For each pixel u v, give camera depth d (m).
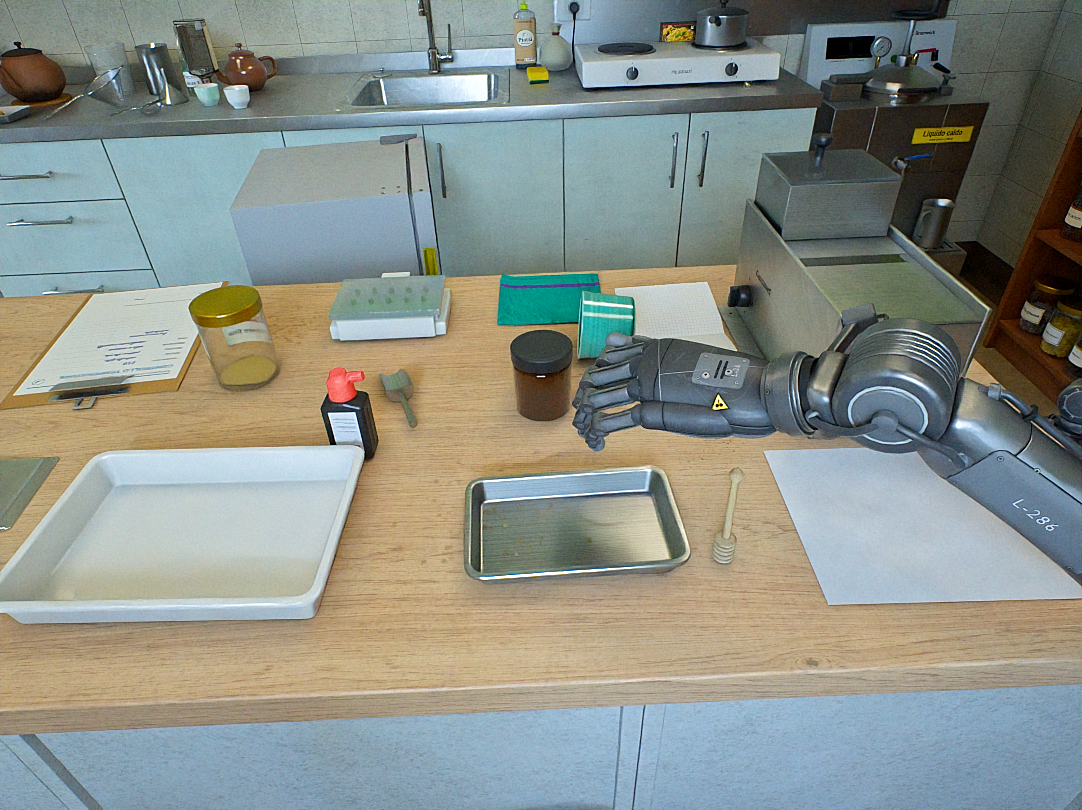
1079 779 0.707
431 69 2.437
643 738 0.610
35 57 2.210
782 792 0.704
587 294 0.898
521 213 2.248
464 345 0.978
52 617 0.605
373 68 2.529
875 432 0.466
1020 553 0.639
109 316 1.079
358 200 1.566
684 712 0.605
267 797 0.677
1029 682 0.570
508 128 2.086
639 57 2.138
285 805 0.688
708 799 0.709
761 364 0.543
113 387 0.916
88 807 0.659
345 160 1.797
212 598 0.582
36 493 0.756
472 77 2.427
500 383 0.898
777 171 0.871
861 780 0.694
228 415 0.861
